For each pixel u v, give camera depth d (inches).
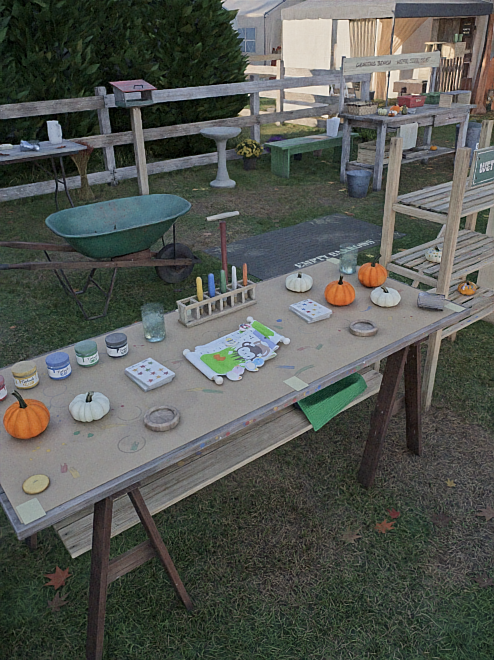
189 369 73.78
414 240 199.57
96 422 64.22
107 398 65.44
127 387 70.38
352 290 88.08
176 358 76.32
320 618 73.29
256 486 94.67
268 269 179.15
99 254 145.64
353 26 517.05
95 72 295.57
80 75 283.34
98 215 162.53
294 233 209.58
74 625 72.85
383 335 80.68
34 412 60.86
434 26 486.45
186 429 62.73
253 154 299.56
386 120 243.20
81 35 273.87
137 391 69.55
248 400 67.35
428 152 280.79
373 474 92.46
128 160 323.93
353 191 250.43
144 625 72.85
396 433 105.98
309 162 317.37
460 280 128.17
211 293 85.56
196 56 312.78
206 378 71.79
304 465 98.51
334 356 75.86
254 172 298.44
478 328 141.64
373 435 91.15
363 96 364.01
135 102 237.31
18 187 251.10
